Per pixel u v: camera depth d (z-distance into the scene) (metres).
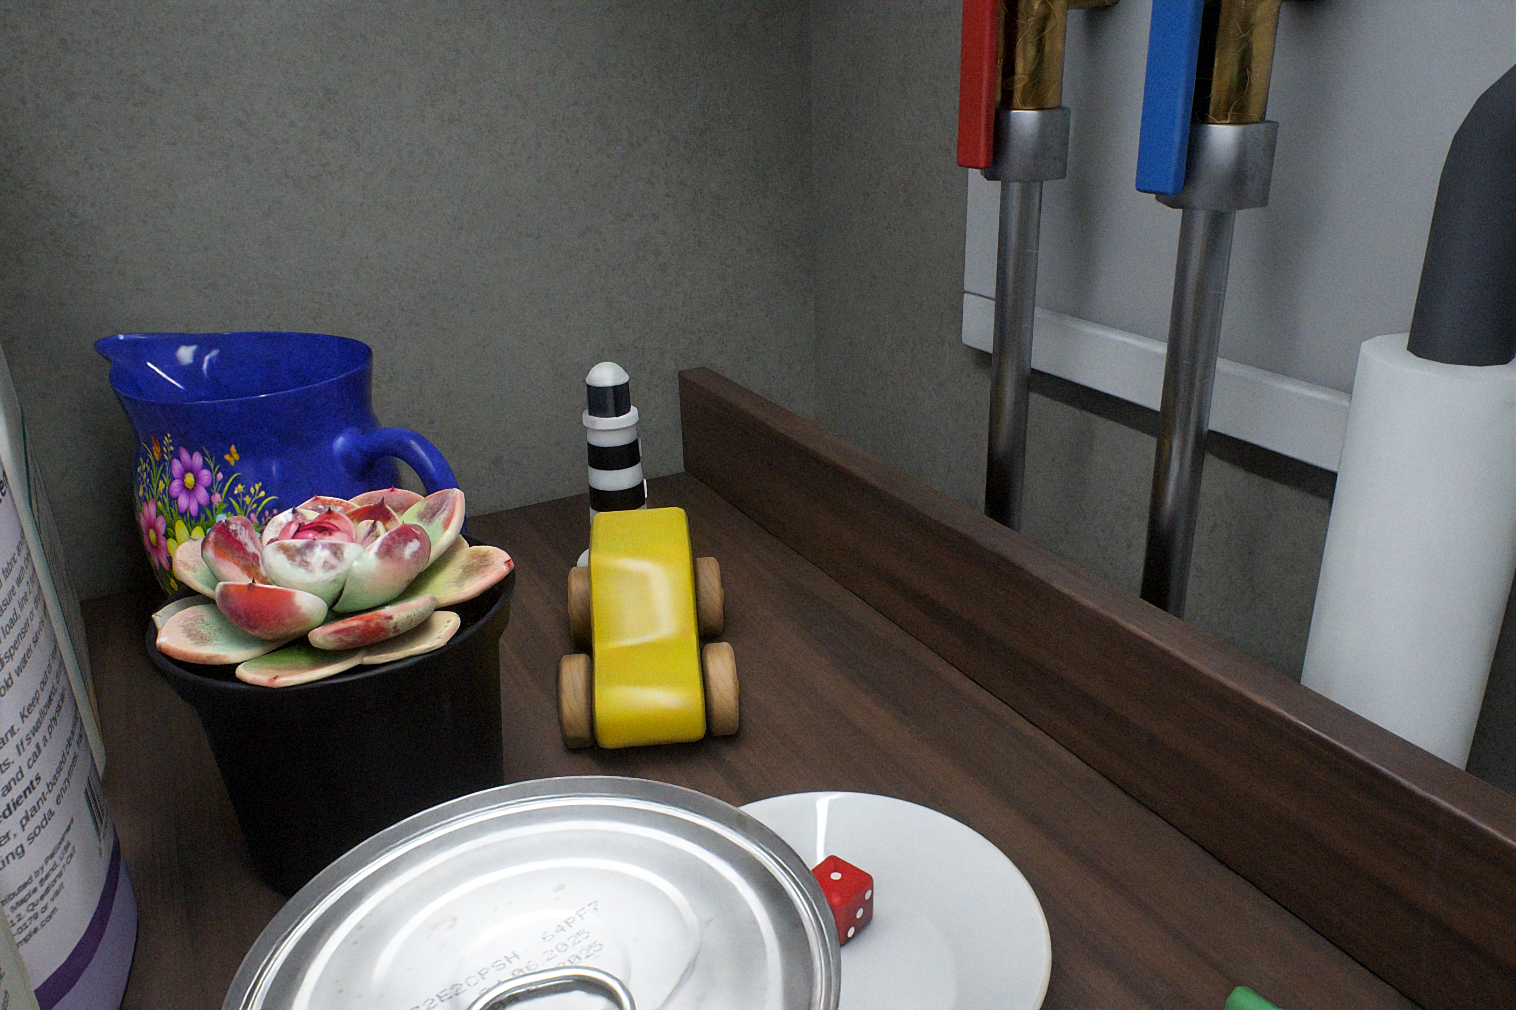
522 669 0.460
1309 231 0.372
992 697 0.430
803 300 0.668
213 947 0.324
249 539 0.328
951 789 0.380
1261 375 0.393
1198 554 0.448
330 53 0.510
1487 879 0.267
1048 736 0.406
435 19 0.525
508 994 0.164
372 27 0.514
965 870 0.316
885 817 0.334
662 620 0.407
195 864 0.357
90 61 0.470
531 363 0.602
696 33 0.585
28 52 0.459
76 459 0.516
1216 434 0.428
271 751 0.310
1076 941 0.316
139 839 0.369
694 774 0.392
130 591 0.536
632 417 0.511
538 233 0.581
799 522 0.543
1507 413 0.286
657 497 0.624
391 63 0.523
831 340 0.663
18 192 0.473
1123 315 0.451
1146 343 0.435
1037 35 0.403
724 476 0.609
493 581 0.331
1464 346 0.293
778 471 0.551
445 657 0.313
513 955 0.171
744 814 0.194
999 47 0.412
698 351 0.647
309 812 0.319
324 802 0.318
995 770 0.389
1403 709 0.321
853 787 0.382
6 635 0.260
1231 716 0.327
